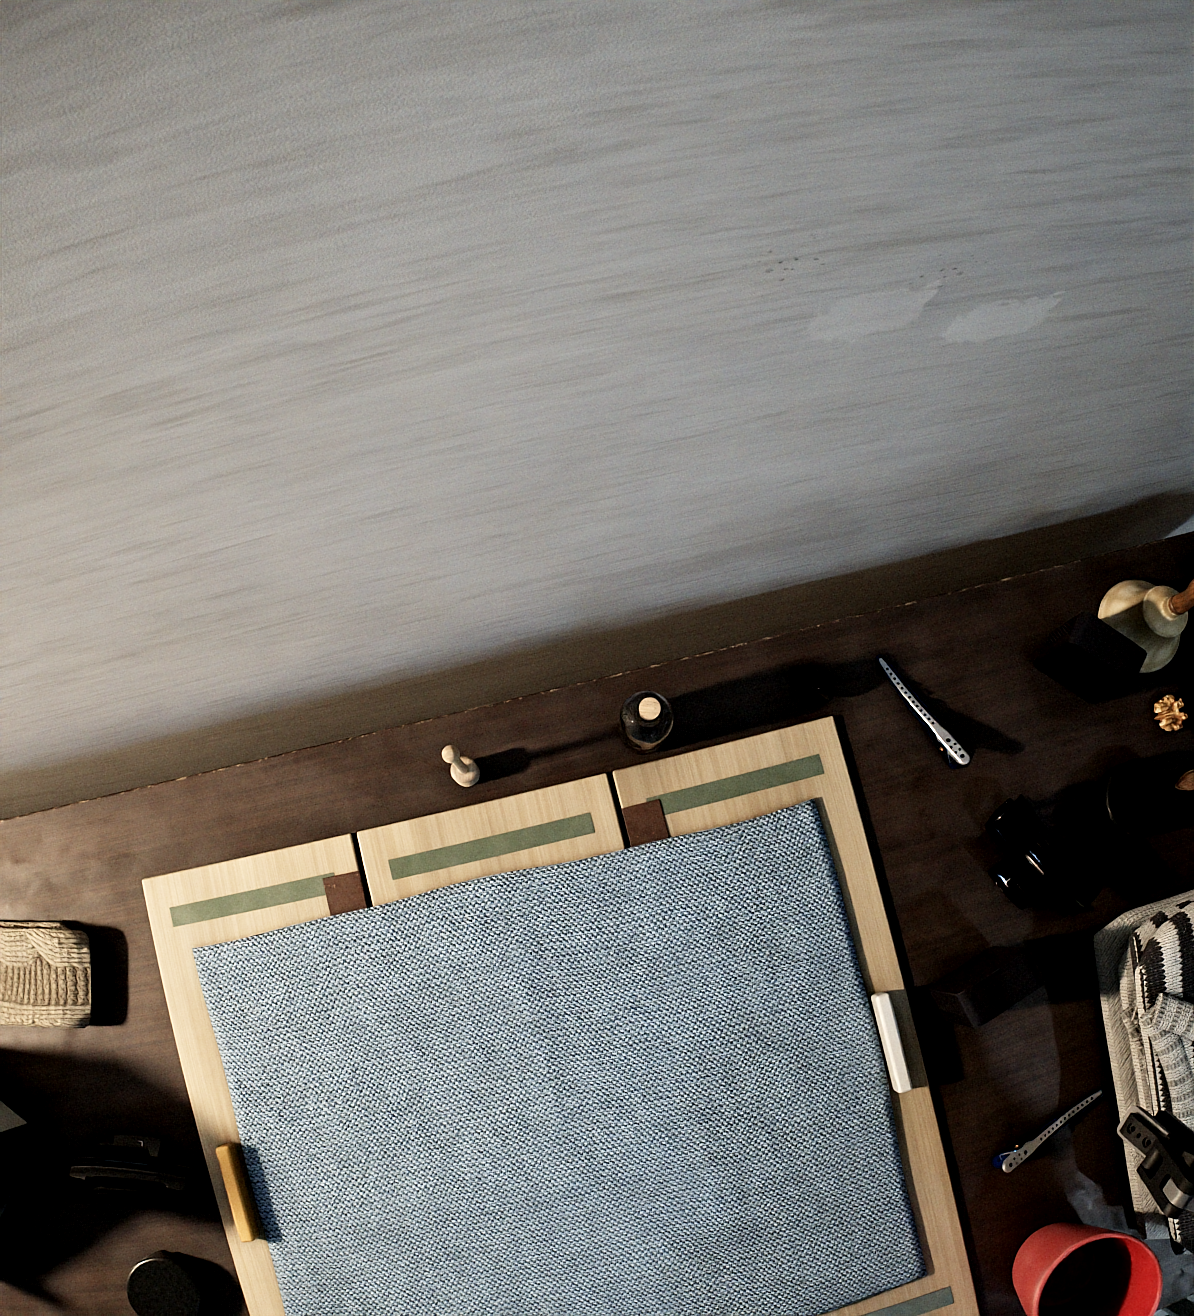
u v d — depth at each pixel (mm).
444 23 273
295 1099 823
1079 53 334
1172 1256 797
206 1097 826
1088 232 466
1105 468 860
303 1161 812
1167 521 1121
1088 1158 819
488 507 634
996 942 861
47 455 438
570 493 645
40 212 297
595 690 905
